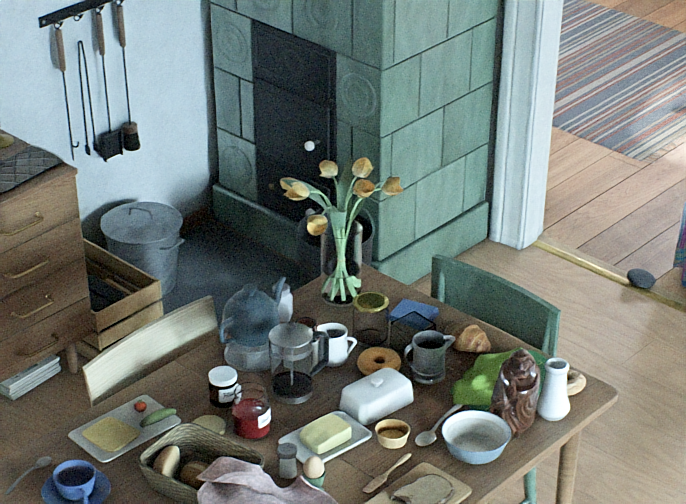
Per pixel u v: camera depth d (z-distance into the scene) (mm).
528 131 5284
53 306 4694
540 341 3912
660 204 5825
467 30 5037
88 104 5075
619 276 5423
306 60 5002
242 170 5492
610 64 6769
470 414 3552
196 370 3783
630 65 6762
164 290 5299
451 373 3778
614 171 6024
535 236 5596
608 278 5415
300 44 4987
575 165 6061
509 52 5167
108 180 5287
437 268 4035
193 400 3687
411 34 4819
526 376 3480
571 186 5929
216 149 5626
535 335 3919
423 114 5044
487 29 5111
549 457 4636
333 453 3516
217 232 5647
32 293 4606
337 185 3899
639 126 6311
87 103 5070
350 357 3829
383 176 5023
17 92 4835
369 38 4765
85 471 3417
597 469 4593
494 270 5455
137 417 3628
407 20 4775
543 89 5222
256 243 5588
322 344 3769
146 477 3403
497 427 3538
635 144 6189
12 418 4774
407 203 5189
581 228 5686
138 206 5266
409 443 3562
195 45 5326
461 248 5519
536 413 3653
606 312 5250
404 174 5106
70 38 4902
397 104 4917
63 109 5004
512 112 5289
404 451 3539
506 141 5364
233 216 5618
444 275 4036
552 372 3554
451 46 5002
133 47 5117
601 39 6974
